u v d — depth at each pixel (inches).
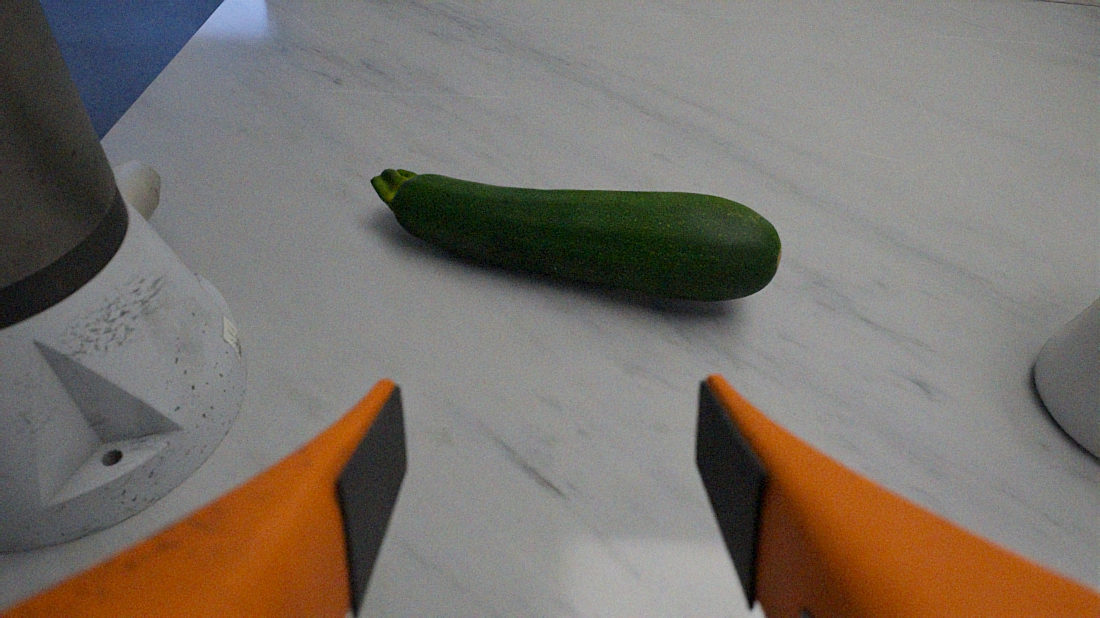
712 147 17.62
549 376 11.90
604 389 11.79
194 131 16.32
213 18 20.63
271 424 10.78
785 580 3.29
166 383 9.27
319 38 20.21
